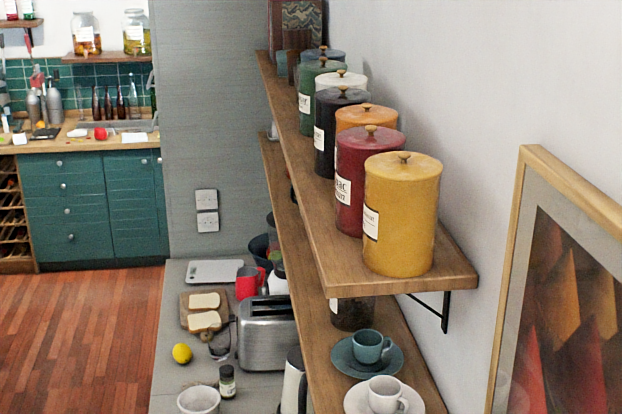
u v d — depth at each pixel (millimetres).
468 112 1031
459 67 1059
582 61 702
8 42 4417
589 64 689
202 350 2256
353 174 1087
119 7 4406
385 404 1150
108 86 4595
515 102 866
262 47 2521
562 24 738
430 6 1186
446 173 1148
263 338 2088
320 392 1248
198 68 2526
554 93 764
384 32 1518
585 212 667
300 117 1606
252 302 2180
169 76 2526
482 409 1038
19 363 3648
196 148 2650
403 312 1481
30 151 4110
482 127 979
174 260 2813
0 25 4180
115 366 3619
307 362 1328
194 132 2623
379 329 1427
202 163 2677
